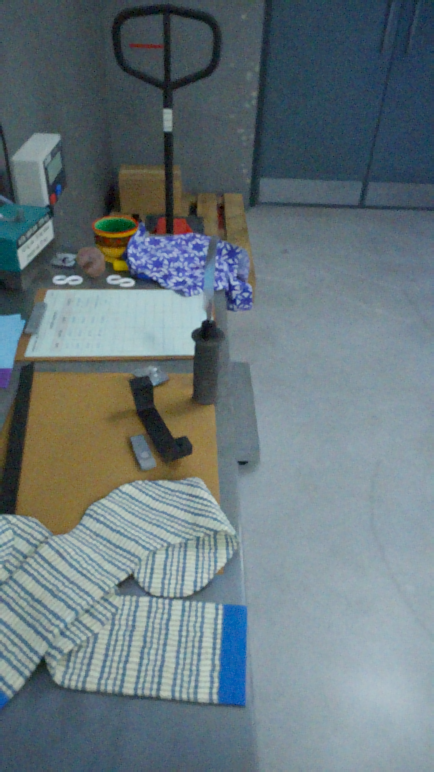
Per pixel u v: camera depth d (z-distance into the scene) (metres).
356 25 3.136
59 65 2.114
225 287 1.037
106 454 0.677
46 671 0.471
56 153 1.442
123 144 3.397
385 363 2.337
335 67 3.266
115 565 0.546
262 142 3.523
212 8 2.971
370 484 1.787
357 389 2.186
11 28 1.569
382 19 3.121
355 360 2.346
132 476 0.650
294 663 1.321
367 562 1.553
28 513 0.602
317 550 1.578
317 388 2.180
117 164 3.472
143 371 0.802
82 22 2.512
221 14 2.989
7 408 0.739
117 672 0.469
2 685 0.457
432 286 2.924
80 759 0.421
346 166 3.628
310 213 3.705
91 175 2.792
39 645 0.473
